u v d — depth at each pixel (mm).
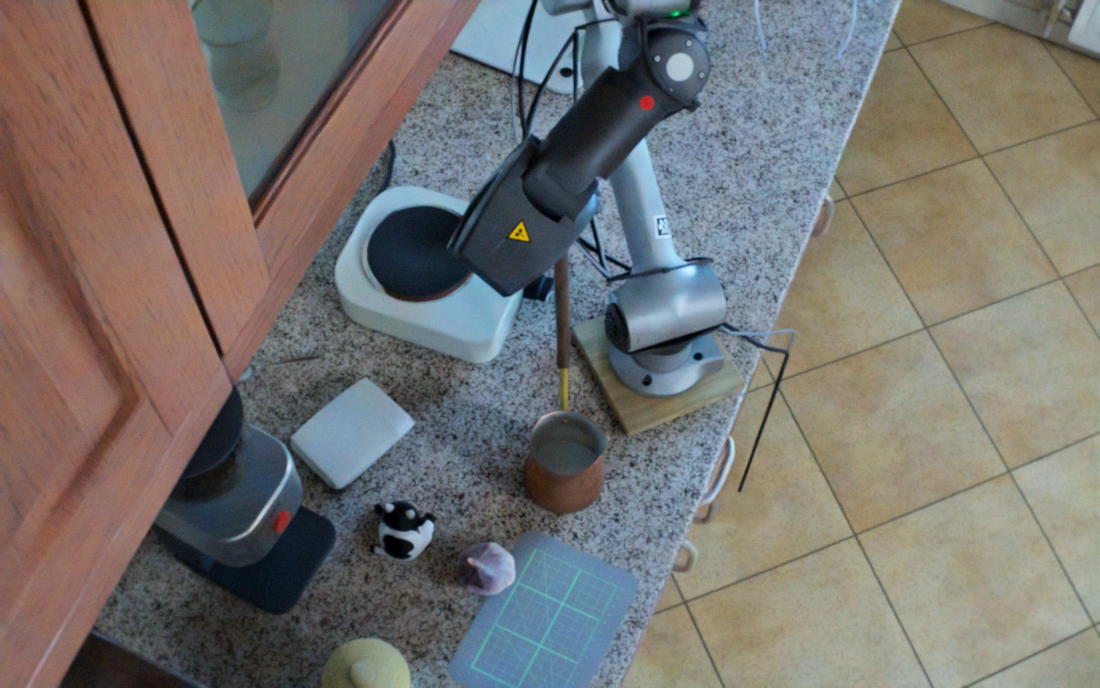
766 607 2249
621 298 1327
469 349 1416
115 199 623
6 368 584
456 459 1396
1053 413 2448
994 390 2471
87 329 657
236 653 1283
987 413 2446
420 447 1402
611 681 1280
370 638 1296
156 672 997
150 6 586
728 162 1601
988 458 2399
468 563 1300
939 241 2640
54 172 564
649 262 1331
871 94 2830
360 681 1158
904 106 2816
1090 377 2490
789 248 1540
